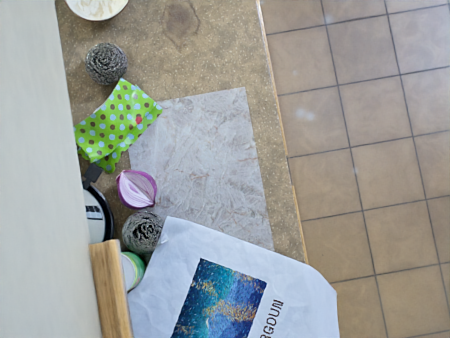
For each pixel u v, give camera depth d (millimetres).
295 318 1280
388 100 2226
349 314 2148
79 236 676
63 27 1347
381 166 2202
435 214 2184
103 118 1263
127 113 1292
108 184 1311
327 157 2205
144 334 1278
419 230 2178
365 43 2248
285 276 1289
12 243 453
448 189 2193
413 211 2185
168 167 1313
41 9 682
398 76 2236
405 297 2154
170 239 1273
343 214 2184
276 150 1319
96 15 1333
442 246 2173
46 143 602
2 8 532
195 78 1335
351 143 2210
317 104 2225
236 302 1284
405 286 2158
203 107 1327
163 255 1272
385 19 2258
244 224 1301
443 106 2224
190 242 1294
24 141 529
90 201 1223
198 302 1283
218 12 1351
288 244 1299
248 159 1315
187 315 1281
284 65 2240
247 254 1293
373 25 2255
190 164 1314
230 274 1289
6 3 547
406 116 2220
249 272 1289
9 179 472
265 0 2265
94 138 1286
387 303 2152
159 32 1346
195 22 1348
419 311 2149
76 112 1327
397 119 2219
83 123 1274
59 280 564
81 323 618
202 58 1340
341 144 2210
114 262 694
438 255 2169
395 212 2185
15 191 481
